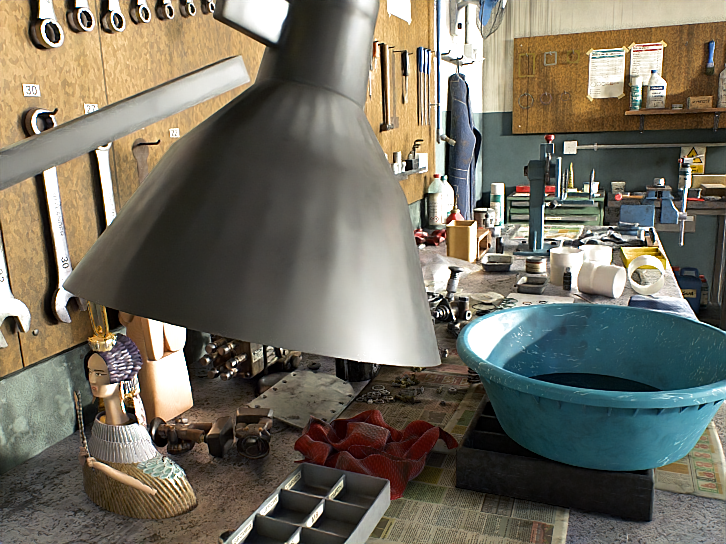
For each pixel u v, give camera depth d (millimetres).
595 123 4110
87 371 805
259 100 239
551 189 4156
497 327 989
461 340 876
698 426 748
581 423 733
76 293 213
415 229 2902
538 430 779
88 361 792
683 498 810
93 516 817
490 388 828
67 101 984
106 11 1049
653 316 969
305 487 855
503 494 827
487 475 829
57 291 963
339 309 205
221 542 744
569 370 1014
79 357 1055
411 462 859
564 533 749
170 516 808
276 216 209
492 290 1850
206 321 192
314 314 200
